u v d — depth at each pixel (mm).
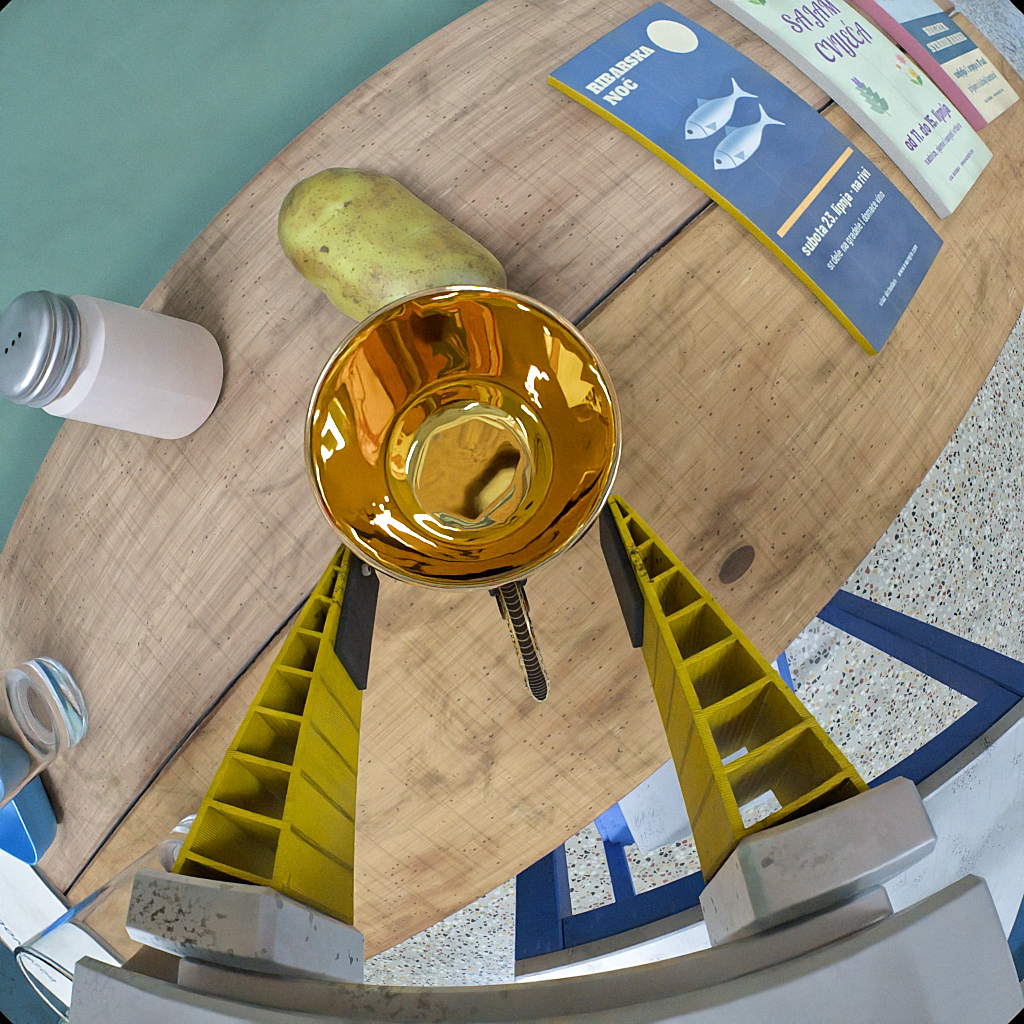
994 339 211
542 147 210
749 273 214
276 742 84
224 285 218
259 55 166
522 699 230
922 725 986
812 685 981
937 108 187
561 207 213
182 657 232
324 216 169
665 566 99
